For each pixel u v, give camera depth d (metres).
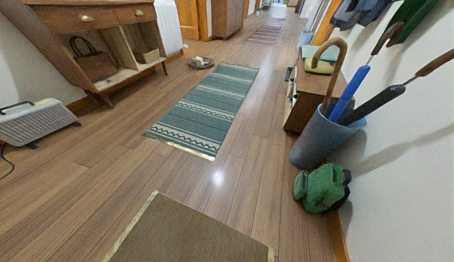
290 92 1.565
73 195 0.890
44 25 0.946
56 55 1.114
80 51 1.339
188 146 1.160
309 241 0.769
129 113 1.431
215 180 0.970
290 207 0.874
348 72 1.148
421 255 0.471
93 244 0.738
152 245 0.728
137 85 1.821
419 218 0.490
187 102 1.598
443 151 0.483
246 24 4.991
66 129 1.254
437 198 0.466
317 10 3.561
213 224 0.792
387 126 0.673
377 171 0.652
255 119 1.441
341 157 0.903
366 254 0.615
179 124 1.340
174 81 1.941
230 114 1.476
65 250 0.727
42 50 1.134
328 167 0.749
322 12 3.015
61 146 1.132
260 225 0.802
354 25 1.344
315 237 0.782
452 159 0.462
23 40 1.100
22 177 0.967
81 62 1.233
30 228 0.789
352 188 0.755
